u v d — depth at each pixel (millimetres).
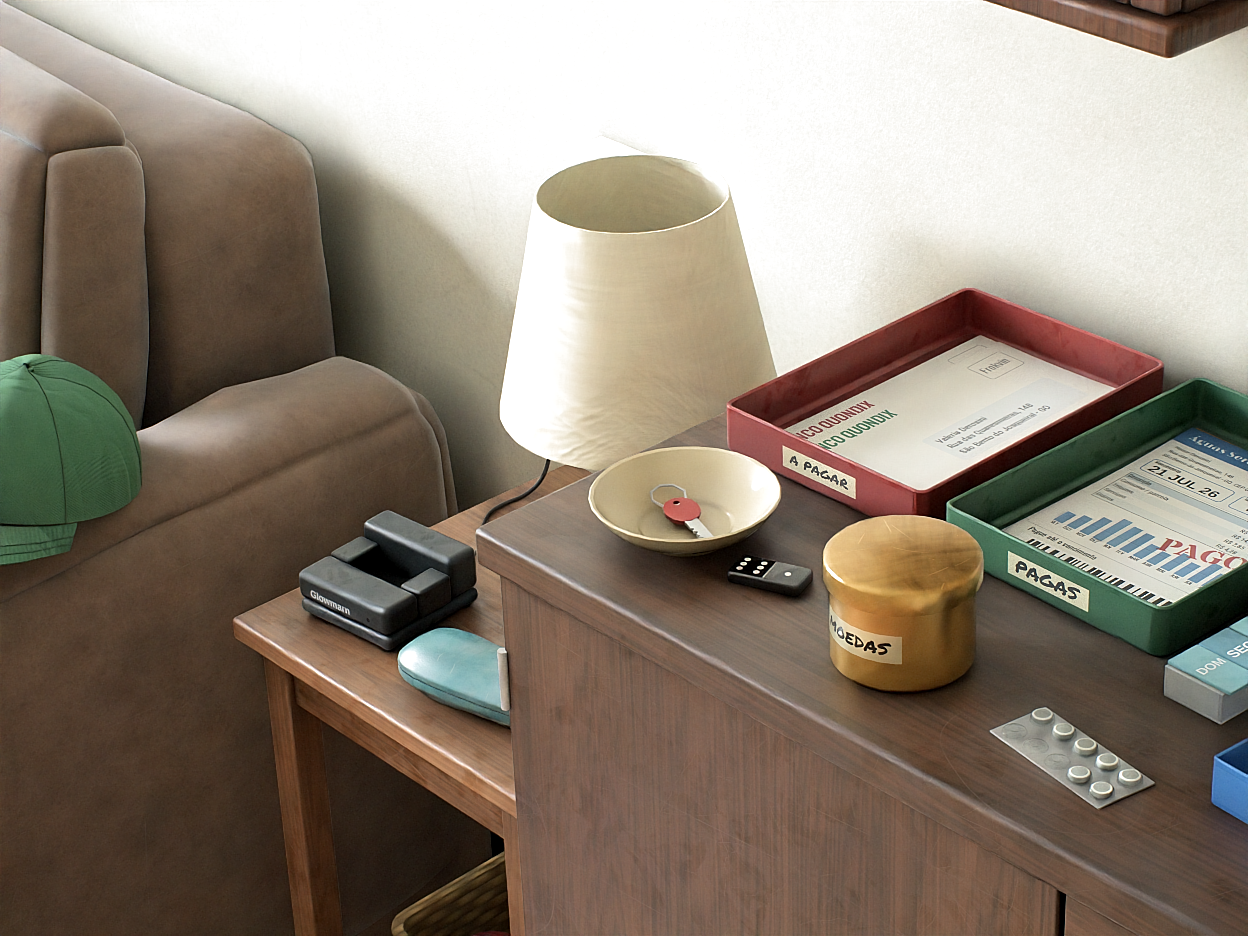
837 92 2220
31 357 2458
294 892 2494
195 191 2612
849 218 2259
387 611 2298
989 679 1753
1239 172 1959
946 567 1727
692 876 1896
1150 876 1585
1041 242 2116
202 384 2658
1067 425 1955
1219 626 1793
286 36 2746
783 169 2295
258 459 2533
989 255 2160
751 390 2001
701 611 1830
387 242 2741
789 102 2263
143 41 2939
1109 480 1937
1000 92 2095
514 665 1965
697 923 1910
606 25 2394
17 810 2445
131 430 2469
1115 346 2038
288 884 2680
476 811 2238
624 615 1836
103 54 2841
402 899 2812
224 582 2511
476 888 2575
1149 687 1739
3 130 2575
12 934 2483
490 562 1927
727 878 1867
